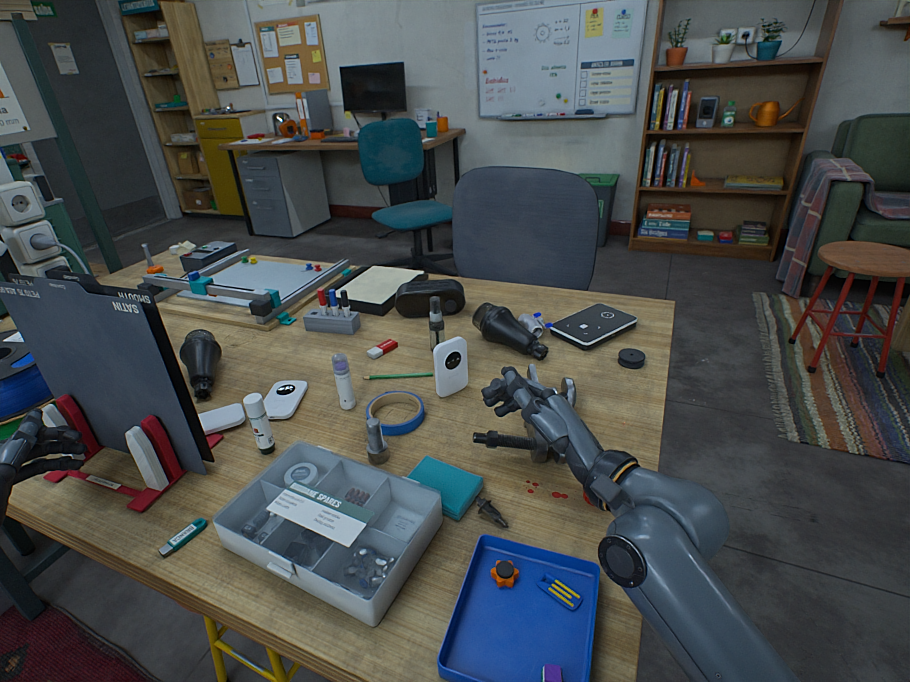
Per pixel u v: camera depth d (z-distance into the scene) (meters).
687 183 3.131
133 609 1.365
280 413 0.812
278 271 1.350
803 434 1.746
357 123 4.016
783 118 2.912
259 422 0.715
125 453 0.773
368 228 4.219
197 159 4.986
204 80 4.384
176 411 0.657
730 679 0.365
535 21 3.211
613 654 0.471
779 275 2.750
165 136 4.655
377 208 4.374
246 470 0.721
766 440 1.741
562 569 0.546
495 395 0.629
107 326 0.622
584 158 3.492
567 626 0.494
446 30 3.474
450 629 0.486
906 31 2.564
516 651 0.477
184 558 0.599
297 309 1.165
